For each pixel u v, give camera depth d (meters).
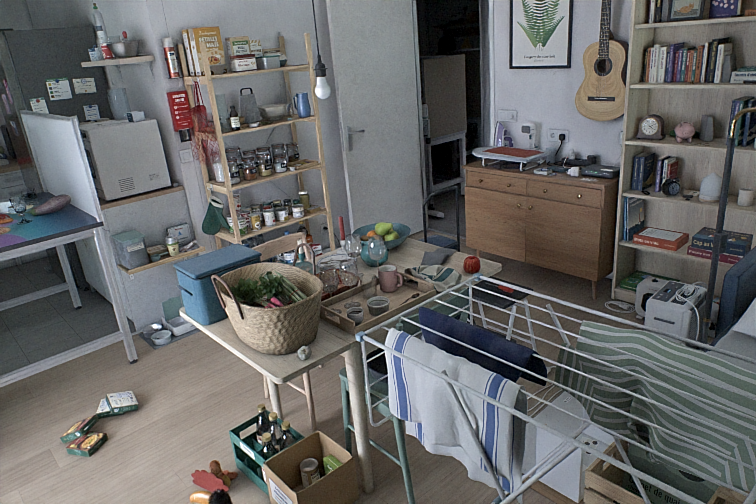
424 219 2.989
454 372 1.496
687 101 3.275
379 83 4.567
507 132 4.300
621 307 3.607
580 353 1.494
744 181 3.179
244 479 2.461
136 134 3.626
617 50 3.403
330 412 2.850
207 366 3.366
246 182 3.808
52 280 4.925
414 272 2.374
